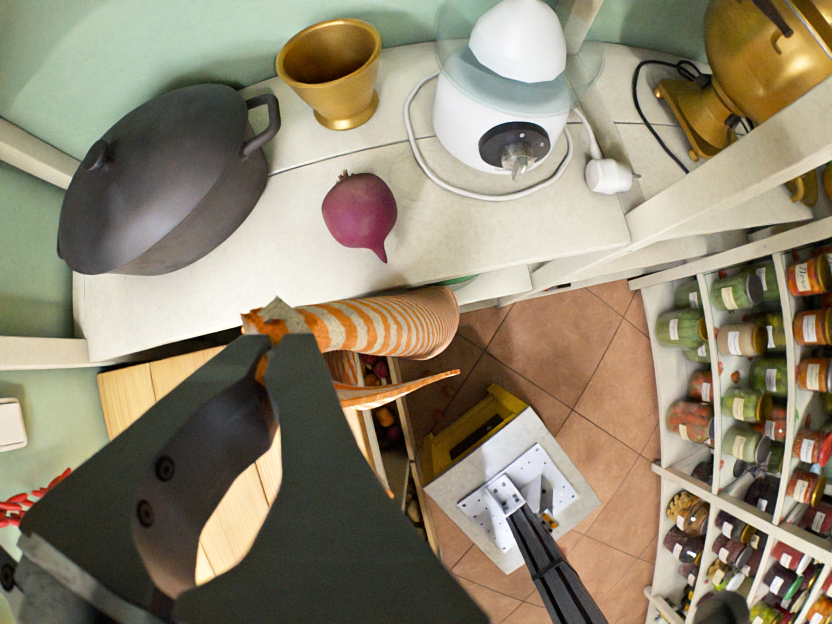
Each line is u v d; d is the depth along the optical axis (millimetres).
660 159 371
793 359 480
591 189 359
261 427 83
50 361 287
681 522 958
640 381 1231
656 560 1091
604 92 378
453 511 761
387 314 198
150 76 286
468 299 785
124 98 295
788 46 102
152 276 373
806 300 487
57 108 223
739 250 633
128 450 50
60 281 358
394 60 386
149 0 173
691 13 268
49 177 297
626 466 1209
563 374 1242
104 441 400
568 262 567
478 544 753
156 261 305
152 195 242
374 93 370
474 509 750
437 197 371
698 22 282
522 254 365
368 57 318
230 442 74
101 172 234
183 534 52
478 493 753
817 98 68
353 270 368
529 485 739
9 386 222
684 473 1000
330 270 368
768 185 159
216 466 69
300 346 88
